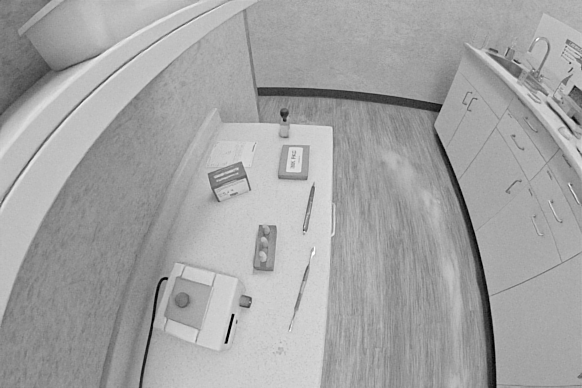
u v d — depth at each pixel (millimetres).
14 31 98
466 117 1274
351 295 1113
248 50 905
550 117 608
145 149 392
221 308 312
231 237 469
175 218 493
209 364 321
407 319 1007
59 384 156
